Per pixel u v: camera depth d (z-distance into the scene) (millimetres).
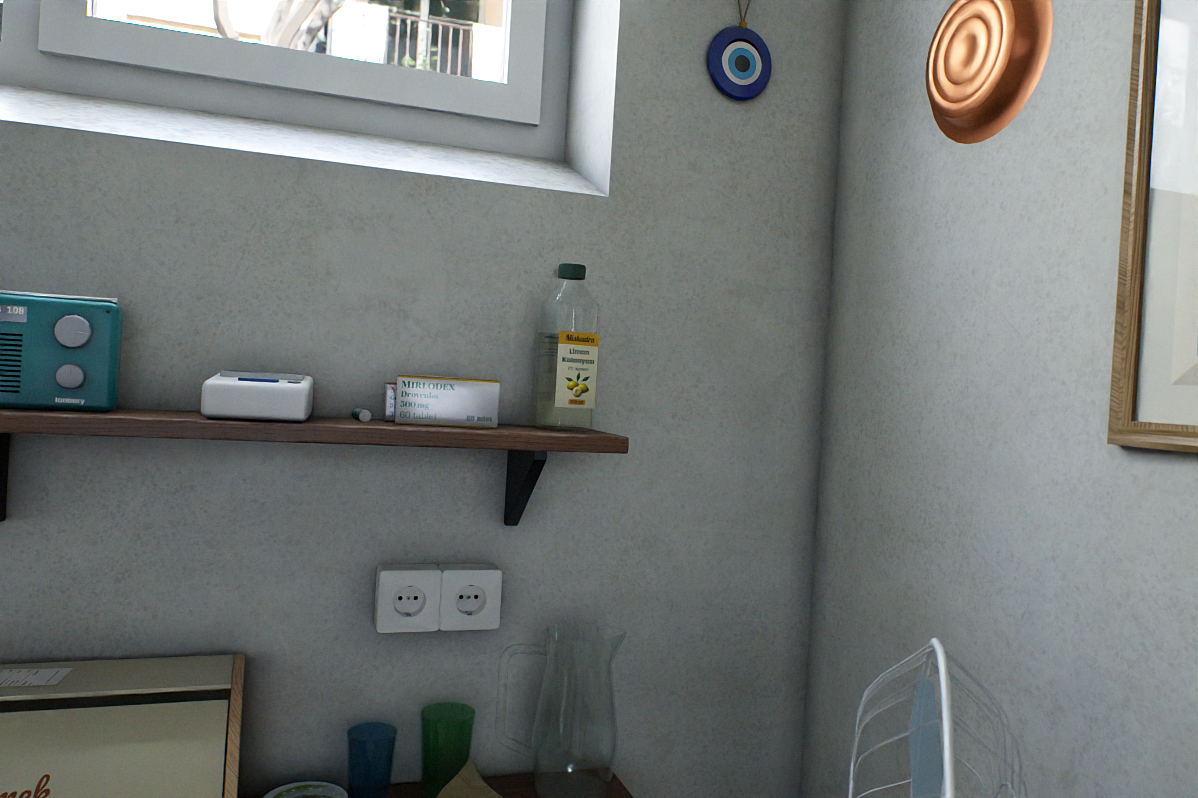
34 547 1034
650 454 1268
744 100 1298
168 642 1081
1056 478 934
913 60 1192
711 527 1301
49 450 1036
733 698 1320
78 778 854
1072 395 920
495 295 1193
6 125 1014
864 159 1286
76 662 1029
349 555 1144
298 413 968
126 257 1055
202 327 1083
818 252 1343
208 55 1281
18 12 1221
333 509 1136
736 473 1311
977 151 1069
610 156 1239
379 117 1373
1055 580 928
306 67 1323
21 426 883
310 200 1117
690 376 1284
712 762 1312
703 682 1304
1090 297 905
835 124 1346
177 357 1075
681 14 1264
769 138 1313
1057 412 937
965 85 1050
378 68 1355
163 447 1073
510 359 1202
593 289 1235
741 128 1298
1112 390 854
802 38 1325
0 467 994
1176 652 798
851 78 1327
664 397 1272
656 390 1268
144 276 1062
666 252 1267
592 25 1352
